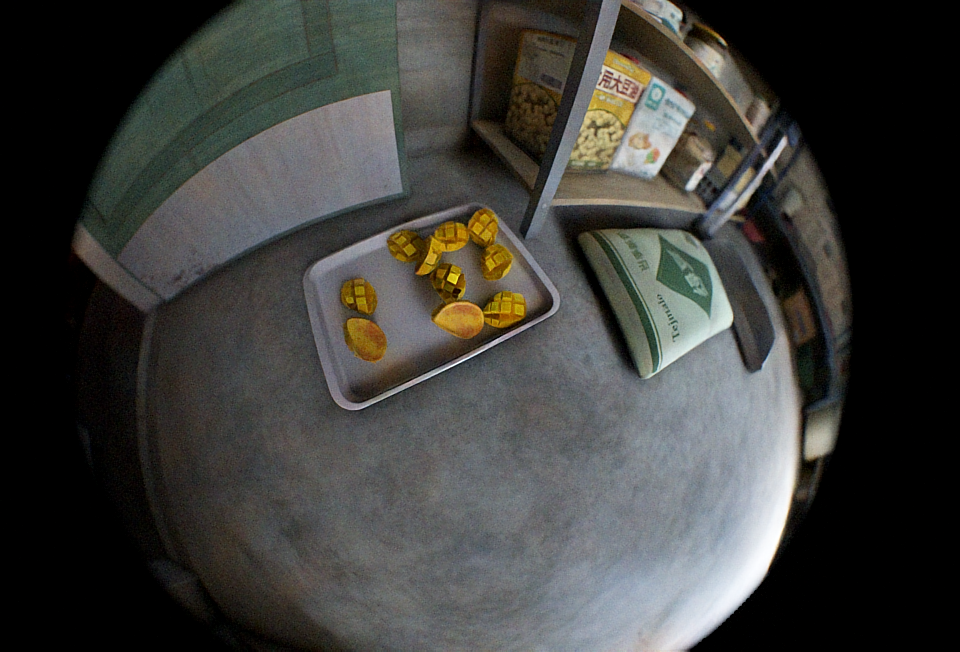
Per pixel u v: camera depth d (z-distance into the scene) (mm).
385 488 334
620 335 459
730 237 751
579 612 213
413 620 217
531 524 316
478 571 277
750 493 252
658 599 178
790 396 378
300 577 230
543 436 379
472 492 339
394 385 400
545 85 325
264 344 413
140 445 229
